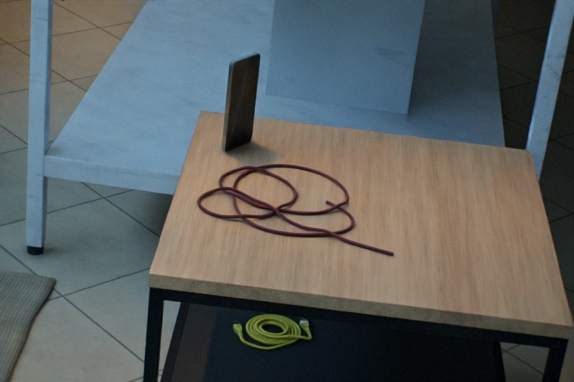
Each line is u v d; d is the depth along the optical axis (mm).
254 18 3532
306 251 1958
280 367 2269
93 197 3016
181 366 2241
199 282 1855
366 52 2997
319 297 1853
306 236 1996
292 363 2284
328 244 1985
